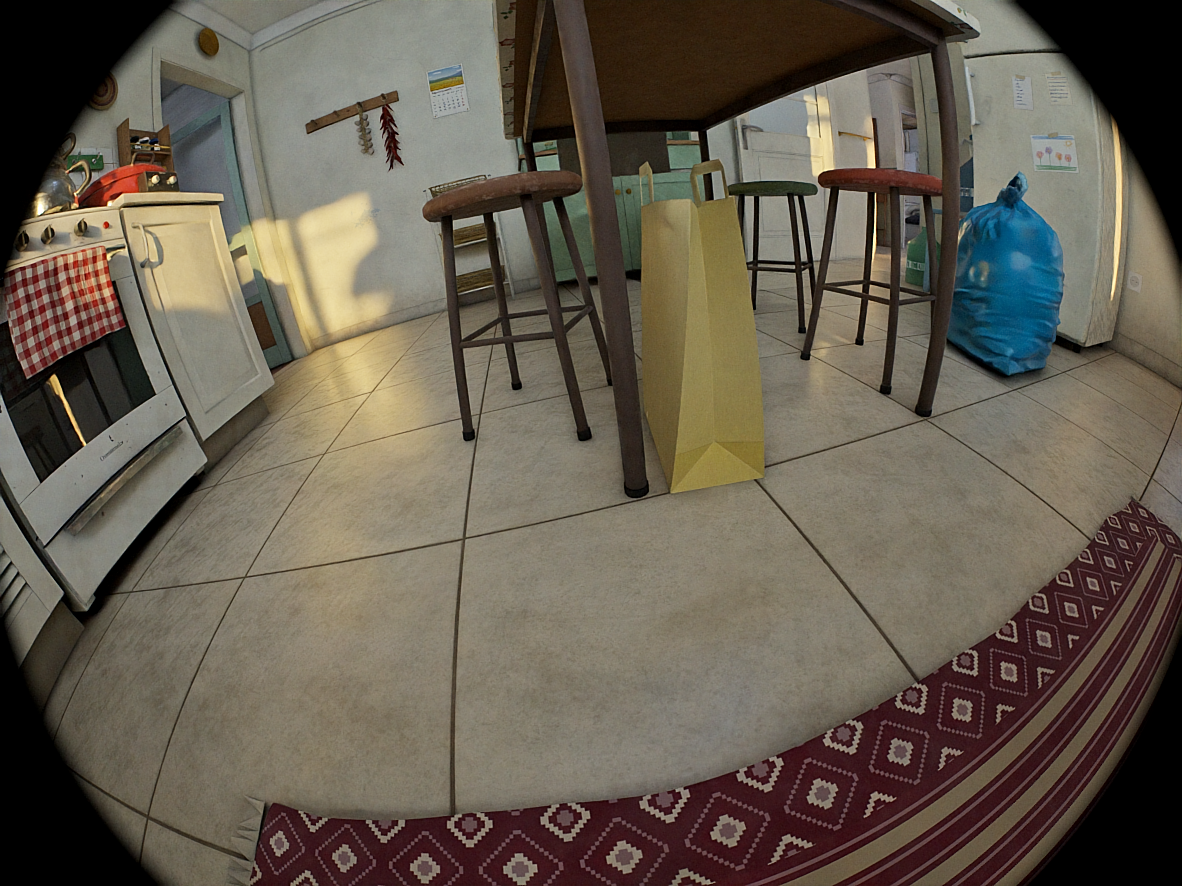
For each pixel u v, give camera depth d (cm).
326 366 182.3
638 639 36.8
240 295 106.9
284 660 36.3
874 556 39.0
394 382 125.9
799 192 91.7
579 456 67.6
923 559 36.6
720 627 36.3
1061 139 47.5
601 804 22.9
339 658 37.0
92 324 40.5
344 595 45.7
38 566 25.0
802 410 70.2
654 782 24.5
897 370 80.5
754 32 42.9
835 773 20.9
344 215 209.1
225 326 98.9
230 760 23.8
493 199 53.1
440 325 206.5
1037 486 39.4
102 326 43.7
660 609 39.5
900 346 94.1
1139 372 59.8
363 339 230.6
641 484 55.1
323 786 23.8
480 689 33.6
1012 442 49.4
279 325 219.5
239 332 107.1
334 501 66.4
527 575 46.2
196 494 79.5
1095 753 9.7
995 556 33.1
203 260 85.4
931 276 66.6
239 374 106.1
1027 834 9.0
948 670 24.3
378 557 51.8
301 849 17.3
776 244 255.7
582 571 45.7
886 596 34.2
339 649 38.1
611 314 42.9
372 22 141.7
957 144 35.3
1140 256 49.5
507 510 57.7
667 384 52.2
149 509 60.5
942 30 24.4
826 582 37.9
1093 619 19.6
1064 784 9.9
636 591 42.1
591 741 28.3
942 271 48.1
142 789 16.1
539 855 19.6
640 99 82.8
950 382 71.9
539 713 31.1
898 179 51.0
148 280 62.1
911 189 53.7
